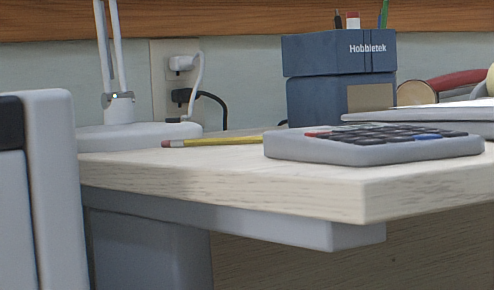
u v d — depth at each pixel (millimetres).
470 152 612
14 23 967
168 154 773
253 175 582
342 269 1065
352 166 578
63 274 556
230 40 1173
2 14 957
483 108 813
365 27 1301
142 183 703
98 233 880
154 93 1100
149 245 796
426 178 534
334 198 521
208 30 1133
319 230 595
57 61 1019
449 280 1182
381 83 969
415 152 588
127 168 720
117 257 852
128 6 1059
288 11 1212
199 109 1142
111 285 871
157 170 681
